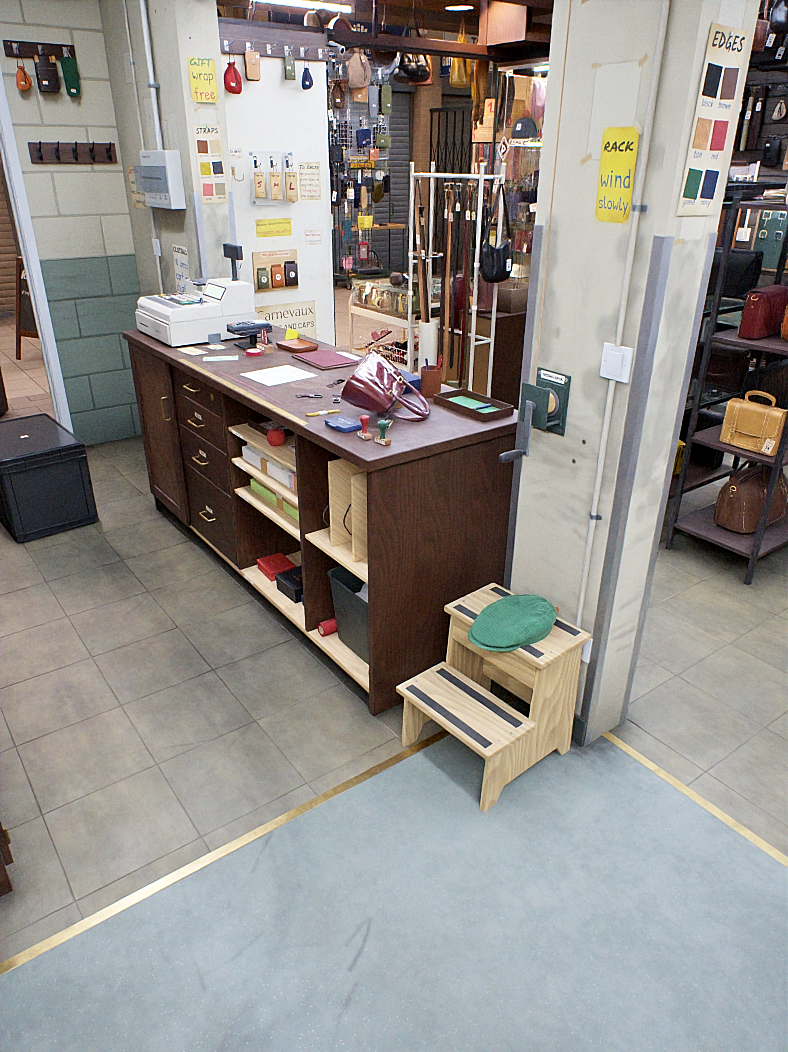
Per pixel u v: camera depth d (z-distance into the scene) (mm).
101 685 2595
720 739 2362
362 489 2271
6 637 2852
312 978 1673
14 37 3748
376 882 1894
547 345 2022
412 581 2323
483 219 4143
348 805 2118
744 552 3184
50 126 3978
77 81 3927
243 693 2559
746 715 2464
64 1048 1541
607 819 2076
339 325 8094
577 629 2138
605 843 2003
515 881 1898
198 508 3337
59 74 3915
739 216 5066
